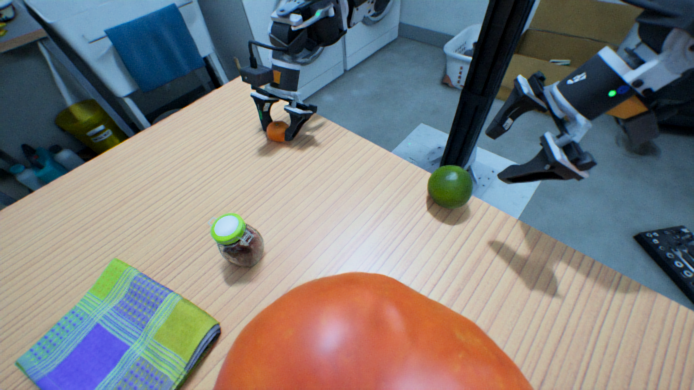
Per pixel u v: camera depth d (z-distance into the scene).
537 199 1.354
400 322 0.198
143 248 0.477
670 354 0.320
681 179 1.344
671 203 1.273
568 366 0.322
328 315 0.192
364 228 0.459
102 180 0.591
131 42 1.157
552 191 1.373
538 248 0.410
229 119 0.679
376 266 0.418
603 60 0.269
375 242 0.442
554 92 0.305
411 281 0.399
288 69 0.519
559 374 0.319
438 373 0.171
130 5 1.154
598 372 0.316
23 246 0.505
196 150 0.621
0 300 0.444
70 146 1.722
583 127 0.285
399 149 0.994
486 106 0.616
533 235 0.423
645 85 0.253
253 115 0.680
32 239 0.513
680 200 1.278
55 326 0.393
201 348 0.352
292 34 0.495
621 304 0.355
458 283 0.391
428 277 0.400
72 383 0.350
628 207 1.282
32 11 1.347
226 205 0.517
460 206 0.432
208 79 2.132
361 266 0.420
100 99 1.239
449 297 0.381
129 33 1.141
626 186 1.350
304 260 0.435
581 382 0.312
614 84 0.265
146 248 0.477
